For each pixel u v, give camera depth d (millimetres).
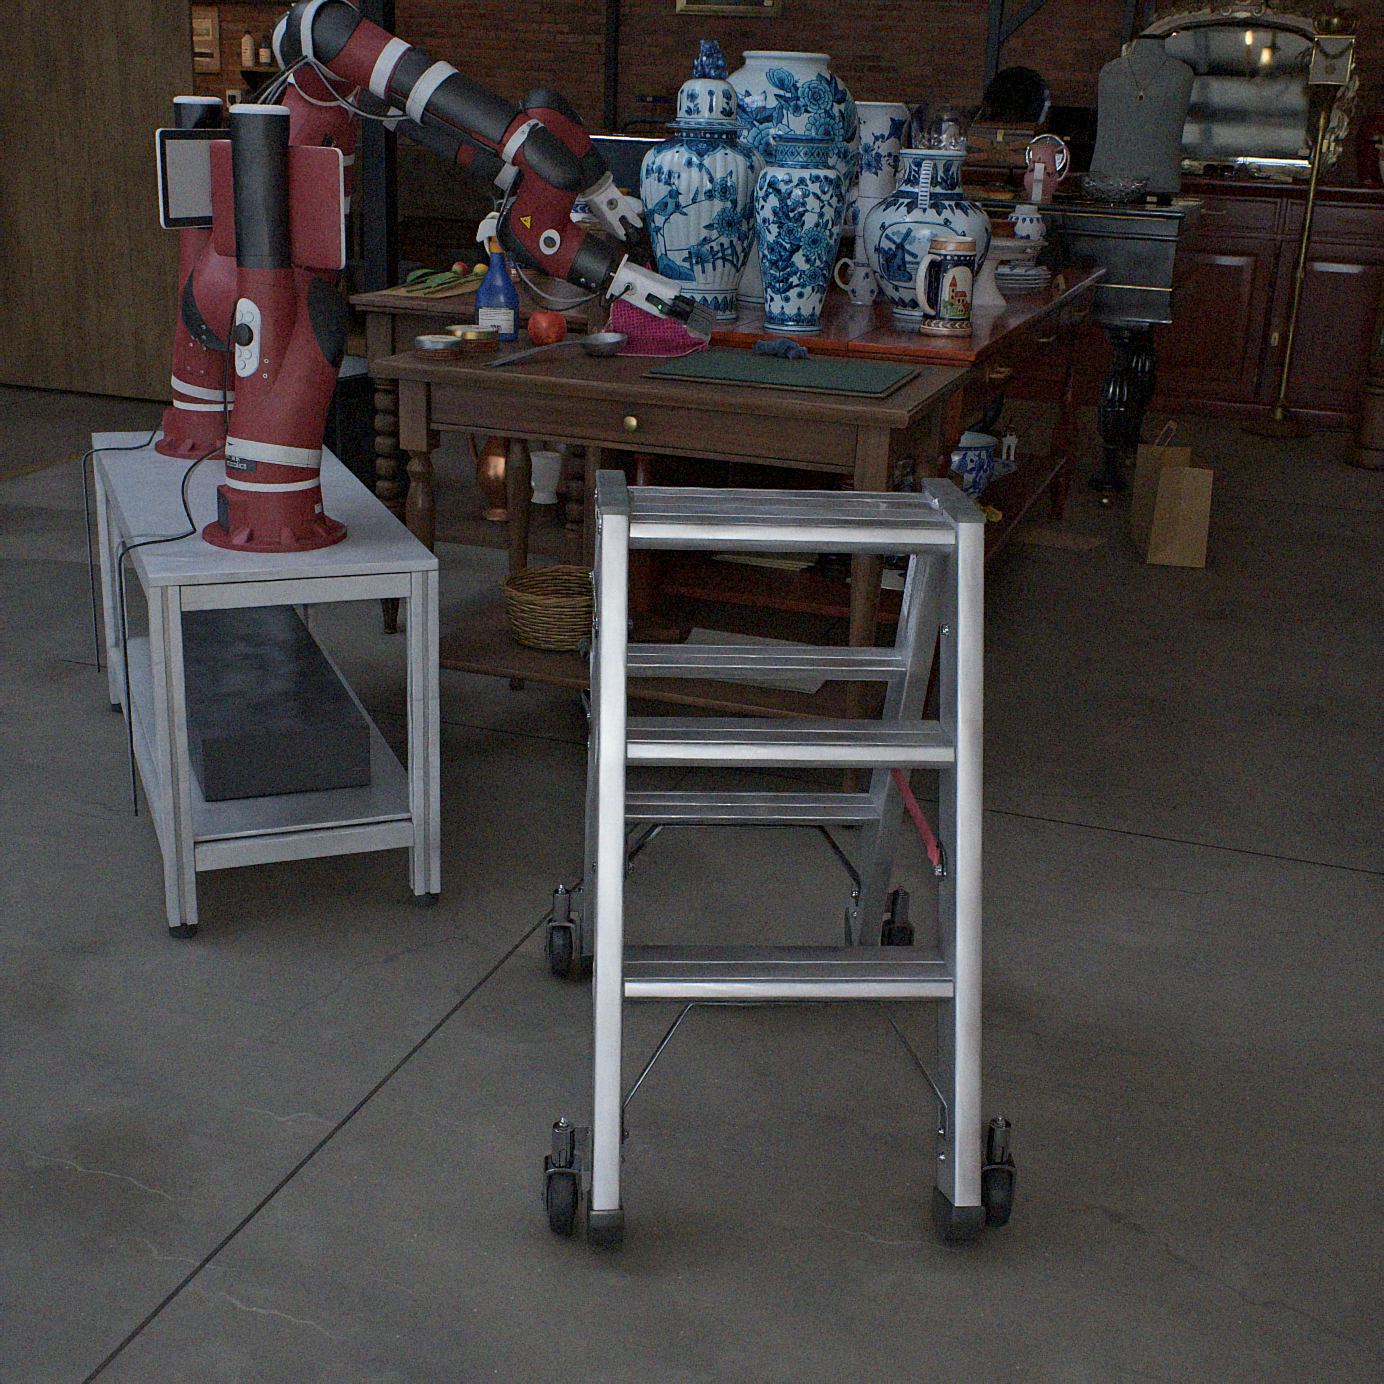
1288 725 3681
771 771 3307
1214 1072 2331
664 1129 2149
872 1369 1757
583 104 8540
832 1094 2241
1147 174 5608
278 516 2550
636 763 1925
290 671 2963
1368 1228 2016
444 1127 2134
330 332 2535
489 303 3308
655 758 1904
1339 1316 1865
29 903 2659
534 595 3252
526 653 3277
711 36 8245
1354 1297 1896
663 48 8335
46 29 6364
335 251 2445
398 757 3297
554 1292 1850
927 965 1958
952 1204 1913
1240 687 3913
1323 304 7169
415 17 8689
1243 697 3846
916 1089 2260
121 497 2821
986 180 7452
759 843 2986
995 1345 1799
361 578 2503
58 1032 2307
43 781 3115
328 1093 2195
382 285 6916
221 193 2535
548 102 2977
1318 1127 2214
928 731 1977
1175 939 2703
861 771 3326
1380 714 3774
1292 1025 2461
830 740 1936
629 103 8467
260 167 2421
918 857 2957
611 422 2976
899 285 3737
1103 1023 2444
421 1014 2391
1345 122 7262
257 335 2487
